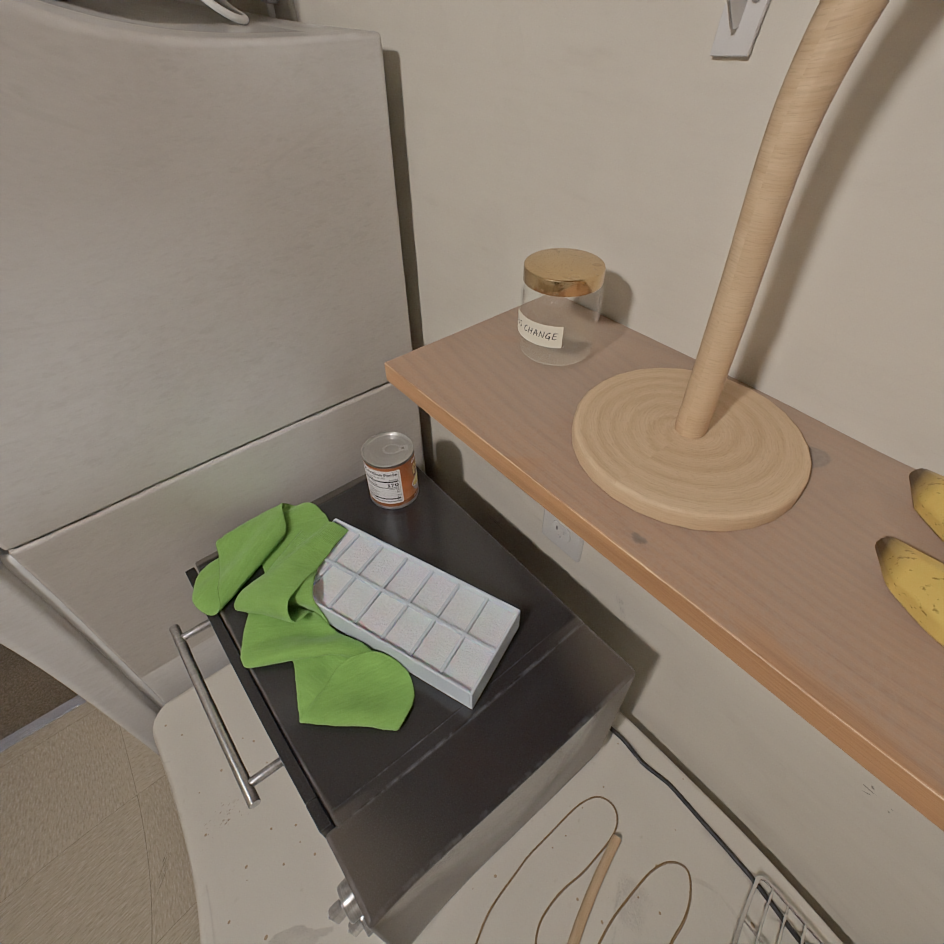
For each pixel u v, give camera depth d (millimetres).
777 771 583
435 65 515
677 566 284
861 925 604
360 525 696
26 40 390
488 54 459
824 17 204
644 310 455
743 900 613
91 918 1206
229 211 510
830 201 311
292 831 660
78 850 1279
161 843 1266
